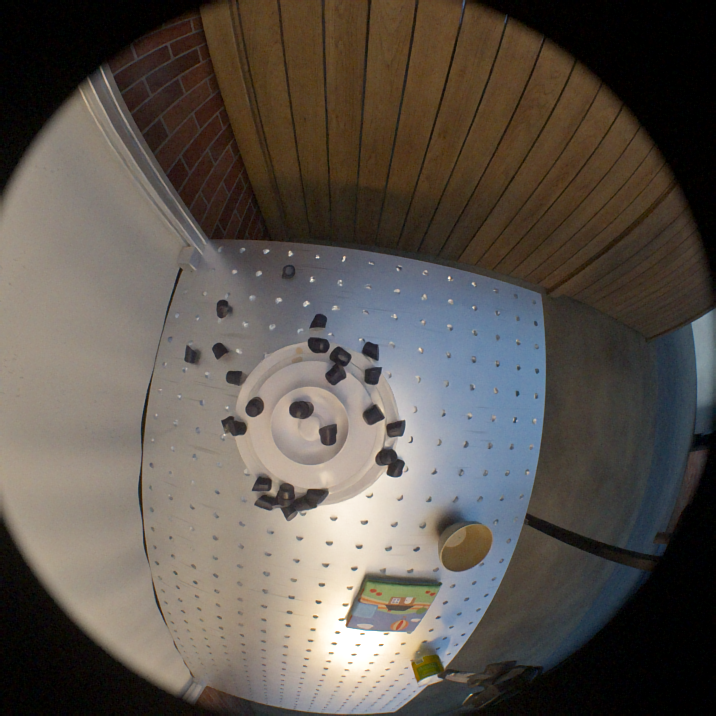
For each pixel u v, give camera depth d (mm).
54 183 107
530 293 503
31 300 143
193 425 444
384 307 490
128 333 376
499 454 437
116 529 302
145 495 410
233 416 449
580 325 1236
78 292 237
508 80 279
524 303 498
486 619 864
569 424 1118
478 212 873
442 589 378
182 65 220
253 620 355
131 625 180
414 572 390
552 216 731
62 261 187
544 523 697
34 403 161
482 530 367
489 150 574
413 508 419
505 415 451
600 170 382
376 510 419
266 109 543
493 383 464
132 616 209
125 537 324
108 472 321
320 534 409
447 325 489
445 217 956
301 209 1046
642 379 1164
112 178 229
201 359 469
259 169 793
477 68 286
